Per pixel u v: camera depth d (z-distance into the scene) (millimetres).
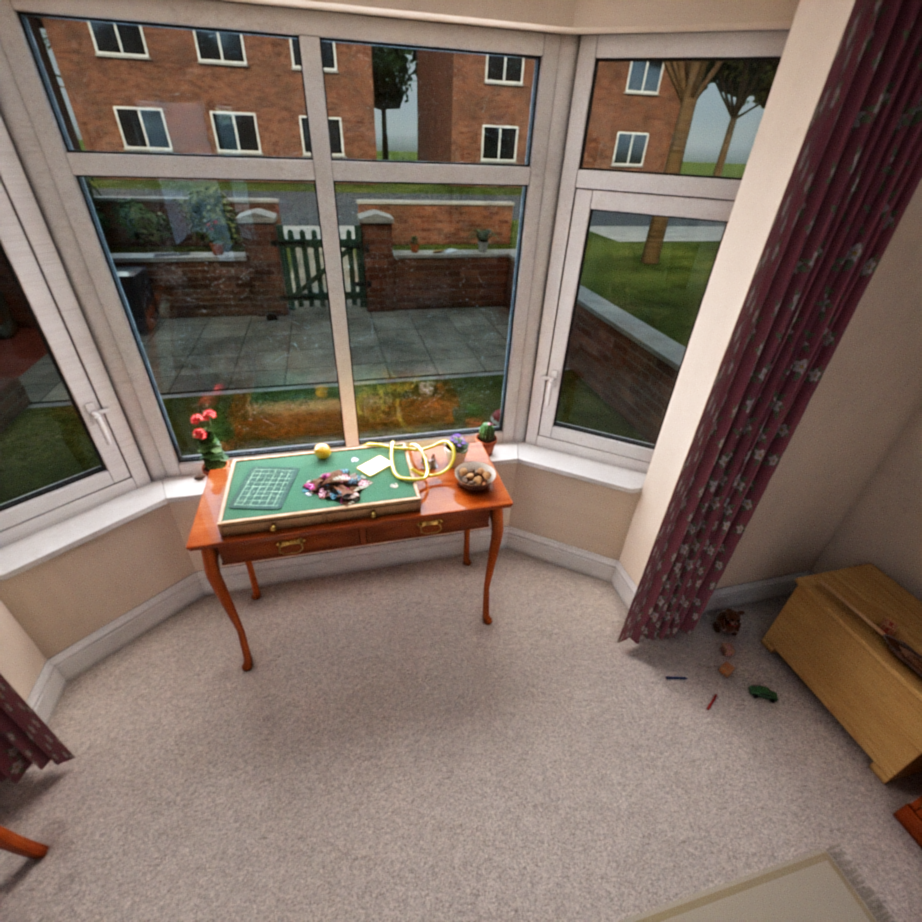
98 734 1705
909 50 965
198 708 1794
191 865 1415
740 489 1636
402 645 2046
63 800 1537
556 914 1356
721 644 2110
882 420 1795
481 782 1625
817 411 1677
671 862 1464
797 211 1123
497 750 1712
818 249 1158
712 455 1516
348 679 1911
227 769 1628
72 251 1473
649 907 1376
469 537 2329
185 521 1996
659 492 1943
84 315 1577
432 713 1812
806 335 1318
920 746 1539
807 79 1188
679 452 1799
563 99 1564
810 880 1436
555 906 1370
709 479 1597
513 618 2182
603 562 2331
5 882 1368
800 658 1937
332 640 2053
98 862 1412
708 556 1817
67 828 1477
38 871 1390
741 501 1647
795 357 1356
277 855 1442
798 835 1534
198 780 1598
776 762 1714
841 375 1606
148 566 1962
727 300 1503
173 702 1809
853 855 1496
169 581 2067
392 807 1555
